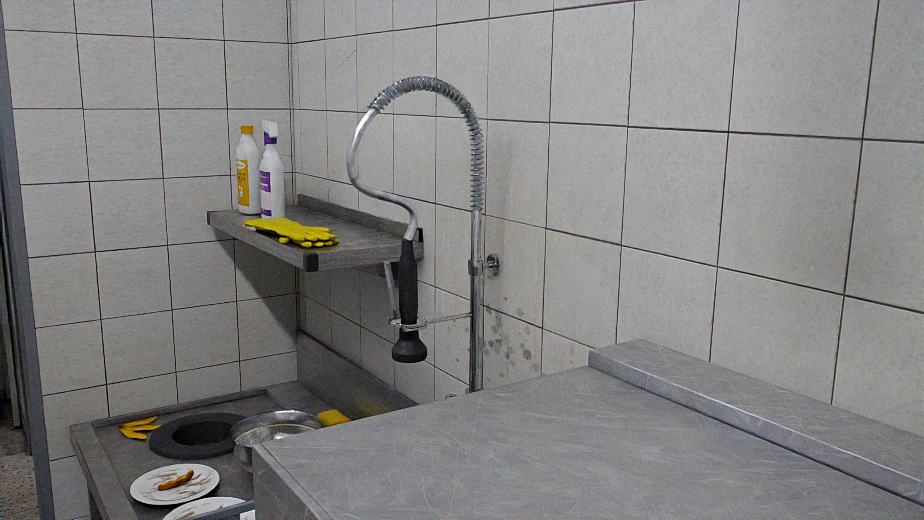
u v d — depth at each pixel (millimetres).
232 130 2394
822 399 1059
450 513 813
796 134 1051
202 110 2334
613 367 1219
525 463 925
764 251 1110
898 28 927
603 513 816
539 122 1492
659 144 1250
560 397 1129
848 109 988
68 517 2331
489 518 804
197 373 2469
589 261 1414
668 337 1277
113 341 2312
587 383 1185
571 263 1456
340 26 2149
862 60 966
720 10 1129
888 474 870
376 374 2189
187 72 2291
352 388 2289
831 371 1044
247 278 2504
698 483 882
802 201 1053
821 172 1026
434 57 1772
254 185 2271
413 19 1830
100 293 2268
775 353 1113
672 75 1214
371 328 2184
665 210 1254
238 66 2369
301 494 848
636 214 1307
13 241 2126
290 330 2618
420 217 1897
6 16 2022
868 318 994
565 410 1083
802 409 1030
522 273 1584
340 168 2244
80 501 2342
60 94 2121
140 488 1928
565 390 1156
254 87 2407
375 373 2193
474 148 1568
